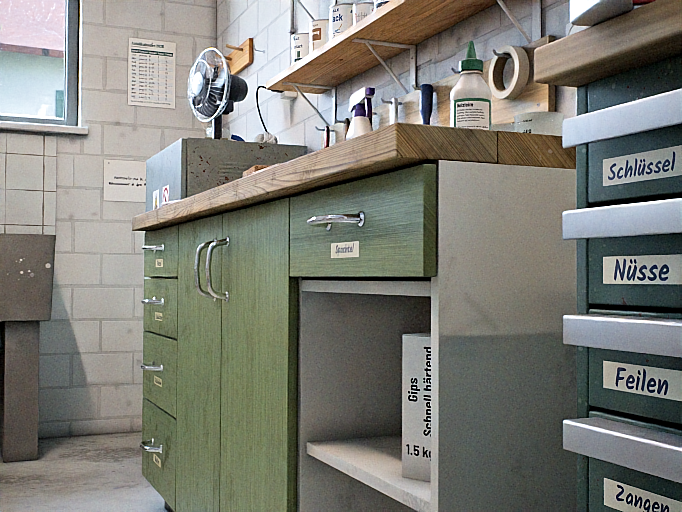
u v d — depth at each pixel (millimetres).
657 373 647
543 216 1045
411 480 1125
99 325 3743
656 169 651
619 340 637
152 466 2372
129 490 2749
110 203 3772
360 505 1421
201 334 1900
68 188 3703
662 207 599
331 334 1407
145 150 3838
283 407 1402
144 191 3827
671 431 634
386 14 1931
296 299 1395
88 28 3750
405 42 2159
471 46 1250
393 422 1449
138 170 3819
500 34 1842
